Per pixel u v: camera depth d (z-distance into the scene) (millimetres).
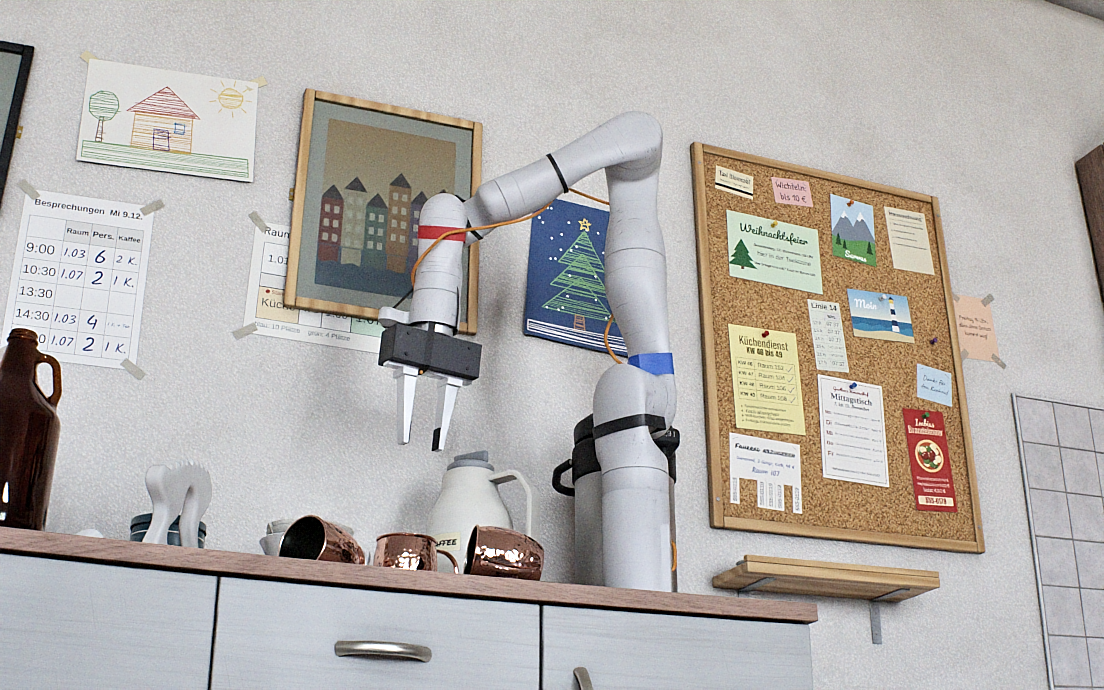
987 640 2396
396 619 1538
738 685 1664
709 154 2588
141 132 2170
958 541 2438
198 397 2034
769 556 2150
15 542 1406
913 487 2453
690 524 2263
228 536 1967
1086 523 2587
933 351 2604
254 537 1981
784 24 2829
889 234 2683
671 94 2628
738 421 2365
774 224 2561
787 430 2397
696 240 2501
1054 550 2529
